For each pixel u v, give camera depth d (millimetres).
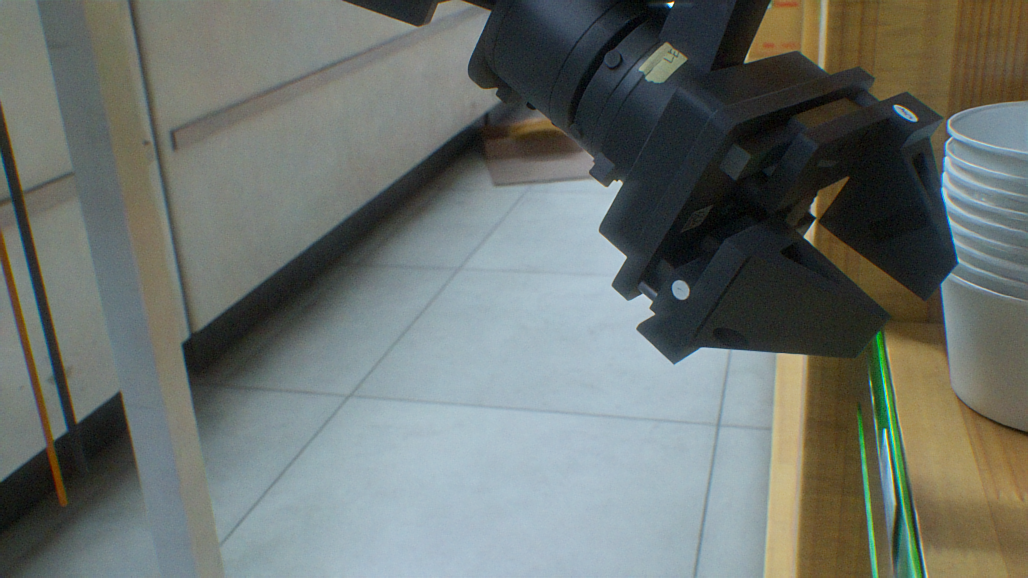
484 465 1462
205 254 1733
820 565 580
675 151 310
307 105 2071
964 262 402
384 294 2108
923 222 337
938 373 460
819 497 565
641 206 324
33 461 1397
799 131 311
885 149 339
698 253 332
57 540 1346
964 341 416
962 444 403
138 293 786
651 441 1498
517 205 2644
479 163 3069
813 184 325
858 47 475
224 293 1797
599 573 1219
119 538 1343
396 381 1729
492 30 361
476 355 1808
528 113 3704
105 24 730
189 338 1759
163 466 844
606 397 1634
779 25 2431
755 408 1573
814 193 335
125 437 1599
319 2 2102
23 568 1293
